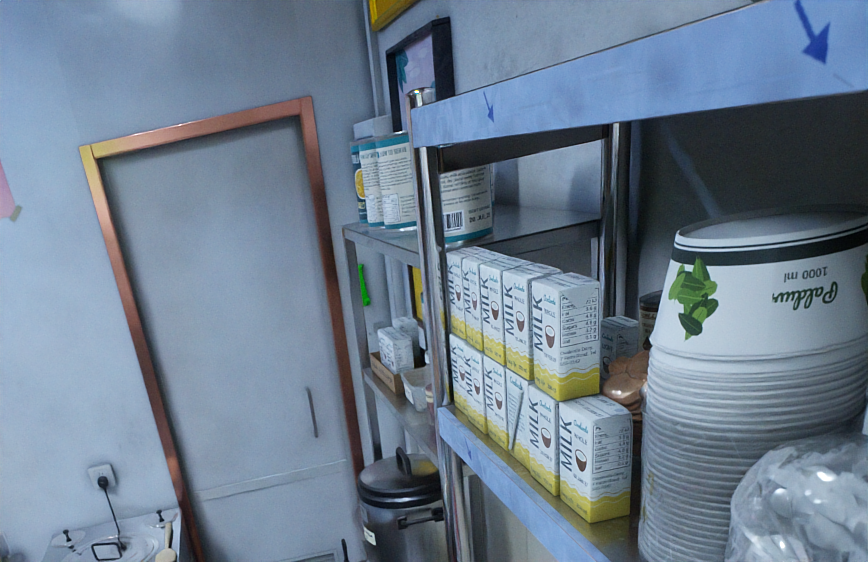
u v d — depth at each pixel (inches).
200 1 86.09
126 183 96.46
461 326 41.27
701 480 23.51
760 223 22.54
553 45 47.56
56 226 95.58
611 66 19.94
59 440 108.62
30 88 88.50
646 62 18.43
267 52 88.96
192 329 105.70
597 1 41.76
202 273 102.36
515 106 26.17
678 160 37.77
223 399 110.78
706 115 35.05
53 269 97.90
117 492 113.18
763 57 14.76
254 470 116.46
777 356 20.75
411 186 54.08
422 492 69.52
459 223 43.58
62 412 106.76
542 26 48.42
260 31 87.94
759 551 21.55
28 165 92.15
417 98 38.17
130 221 98.56
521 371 33.79
